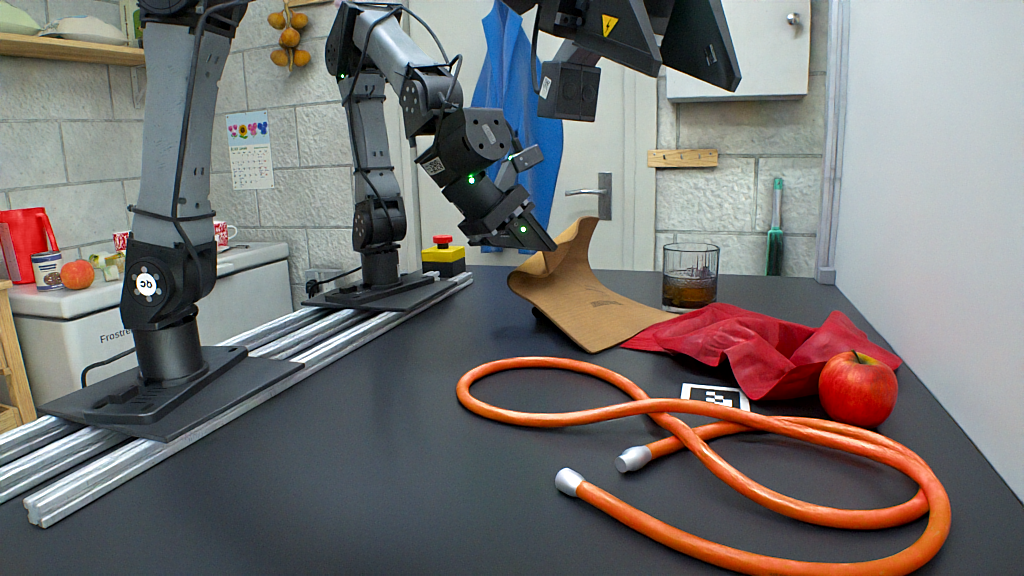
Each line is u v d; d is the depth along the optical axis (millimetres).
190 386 539
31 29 1564
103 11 1981
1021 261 386
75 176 1949
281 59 1922
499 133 656
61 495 385
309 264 2230
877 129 769
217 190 2296
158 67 467
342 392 611
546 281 810
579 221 855
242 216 2283
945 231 531
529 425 516
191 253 508
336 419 547
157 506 406
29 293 1444
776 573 311
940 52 539
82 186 1978
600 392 591
